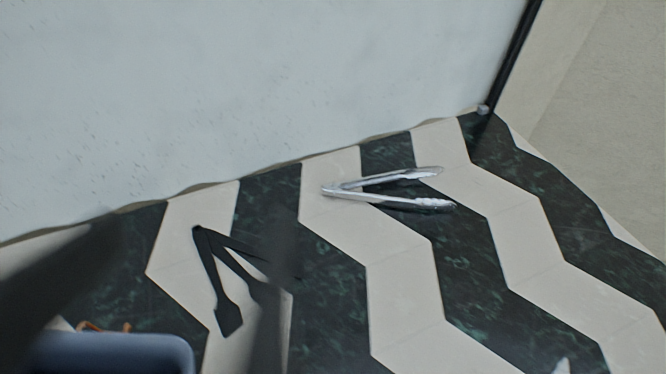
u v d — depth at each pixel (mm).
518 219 754
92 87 546
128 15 501
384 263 672
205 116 647
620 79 1295
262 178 772
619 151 1466
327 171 796
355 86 743
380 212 740
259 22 582
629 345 612
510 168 839
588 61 1285
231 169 746
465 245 707
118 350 431
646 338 621
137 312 590
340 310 614
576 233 742
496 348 594
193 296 611
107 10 483
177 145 672
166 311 594
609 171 1534
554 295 657
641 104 1330
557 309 641
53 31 482
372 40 689
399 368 566
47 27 477
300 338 583
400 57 748
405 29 707
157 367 450
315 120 763
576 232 744
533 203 782
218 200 731
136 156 644
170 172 695
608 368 587
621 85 1306
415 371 565
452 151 860
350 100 762
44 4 460
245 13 562
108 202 687
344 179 786
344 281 646
